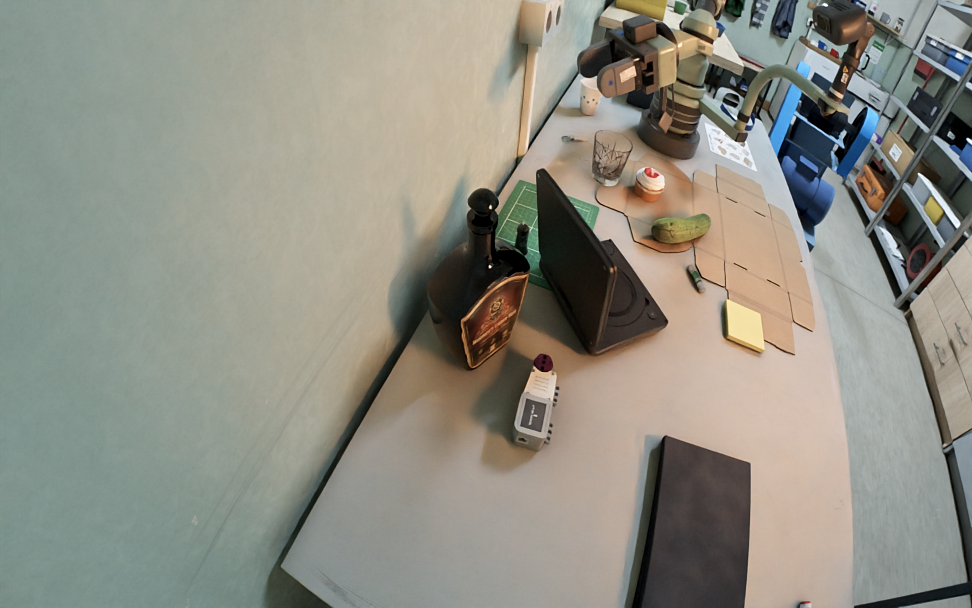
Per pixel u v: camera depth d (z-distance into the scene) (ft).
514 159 2.698
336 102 0.886
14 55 0.217
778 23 8.148
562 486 1.370
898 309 5.213
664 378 1.643
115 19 0.329
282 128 0.754
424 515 1.300
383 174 1.220
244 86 0.615
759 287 1.994
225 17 0.507
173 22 0.421
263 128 0.704
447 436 1.481
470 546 1.241
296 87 0.744
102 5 0.301
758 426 1.488
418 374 1.636
